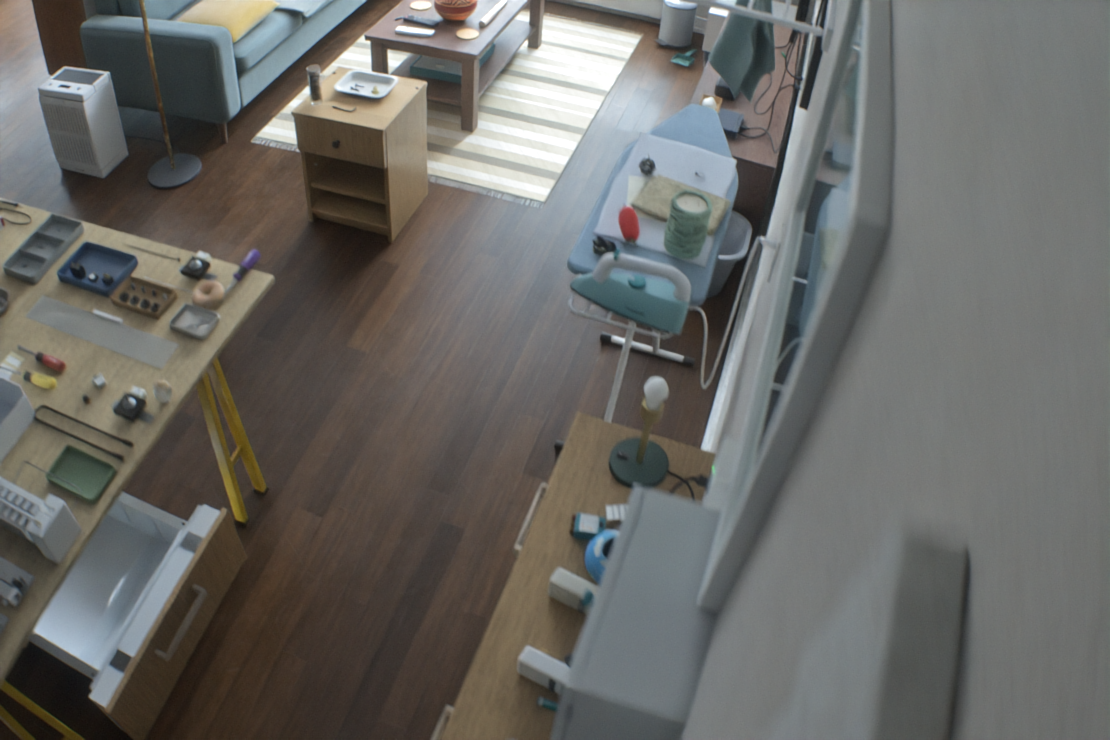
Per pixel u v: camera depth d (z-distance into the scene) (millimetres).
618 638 820
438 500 2720
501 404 2986
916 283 373
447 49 3708
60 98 3458
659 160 2464
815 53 2090
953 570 204
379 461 2800
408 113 3238
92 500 1685
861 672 198
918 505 273
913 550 208
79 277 2136
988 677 167
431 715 2258
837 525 401
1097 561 135
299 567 2526
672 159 2473
